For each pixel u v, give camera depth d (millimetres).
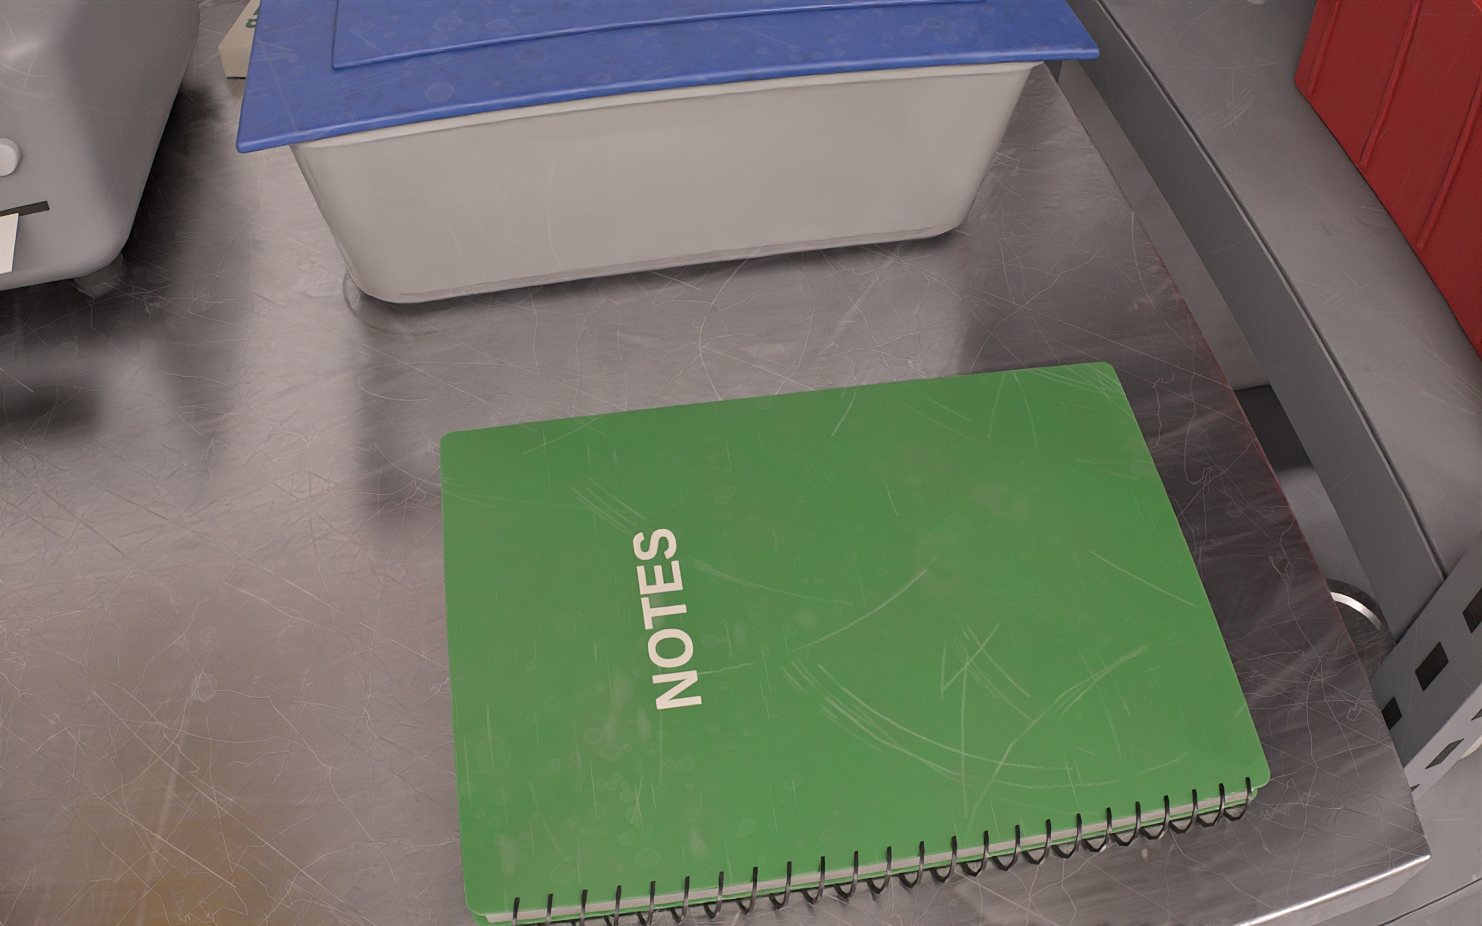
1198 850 323
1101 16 559
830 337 426
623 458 381
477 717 332
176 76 468
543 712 333
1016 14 378
